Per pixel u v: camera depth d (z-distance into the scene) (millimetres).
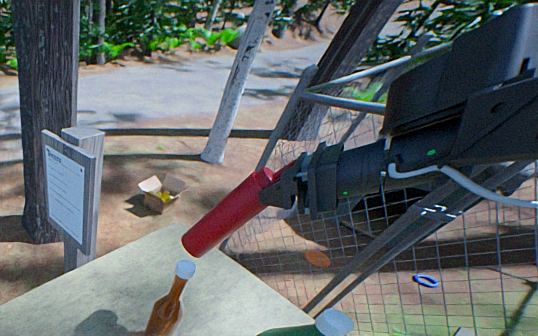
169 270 768
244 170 3467
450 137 251
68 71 1528
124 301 698
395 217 2754
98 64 7905
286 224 2709
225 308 686
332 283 1524
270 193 349
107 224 2622
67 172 787
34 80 1537
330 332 282
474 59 231
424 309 2010
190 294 714
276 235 2584
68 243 1039
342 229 2681
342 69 3611
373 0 3217
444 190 1073
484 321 1940
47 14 1321
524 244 2505
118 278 747
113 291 718
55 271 2231
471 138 227
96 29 7103
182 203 2886
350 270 1423
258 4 2473
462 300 2069
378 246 1288
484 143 224
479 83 230
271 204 357
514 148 214
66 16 1338
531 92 204
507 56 220
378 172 283
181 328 649
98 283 735
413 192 2776
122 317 668
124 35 8253
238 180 3277
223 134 3309
